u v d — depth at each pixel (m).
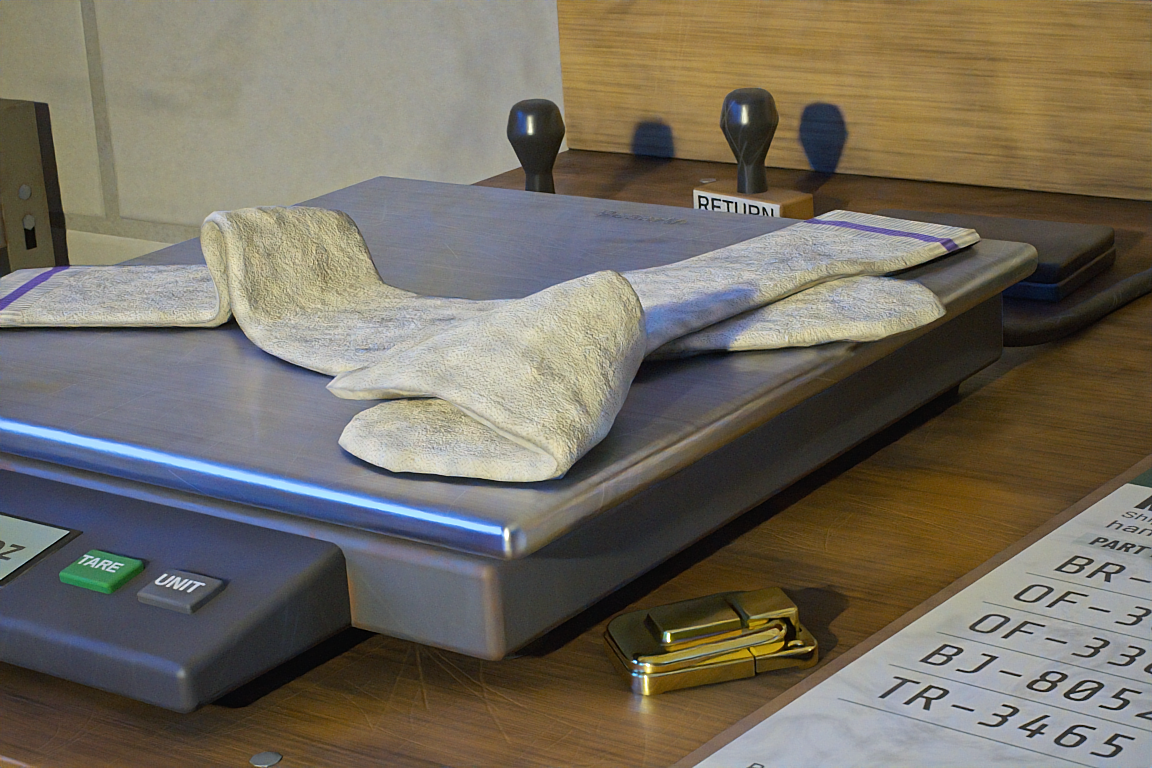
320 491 0.644
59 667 0.632
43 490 0.707
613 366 0.657
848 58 1.143
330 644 0.667
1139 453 0.769
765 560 0.704
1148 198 1.073
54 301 0.817
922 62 1.121
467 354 0.647
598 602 0.682
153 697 0.612
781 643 0.633
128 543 0.668
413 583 0.634
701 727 0.602
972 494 0.744
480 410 0.633
